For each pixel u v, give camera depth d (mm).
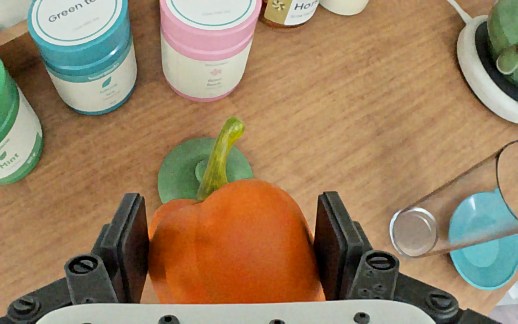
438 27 481
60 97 366
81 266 117
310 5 398
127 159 358
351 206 379
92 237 330
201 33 289
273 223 146
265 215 146
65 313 87
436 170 408
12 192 329
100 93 331
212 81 351
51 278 312
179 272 146
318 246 160
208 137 369
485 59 436
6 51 331
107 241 123
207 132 379
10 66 351
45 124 355
